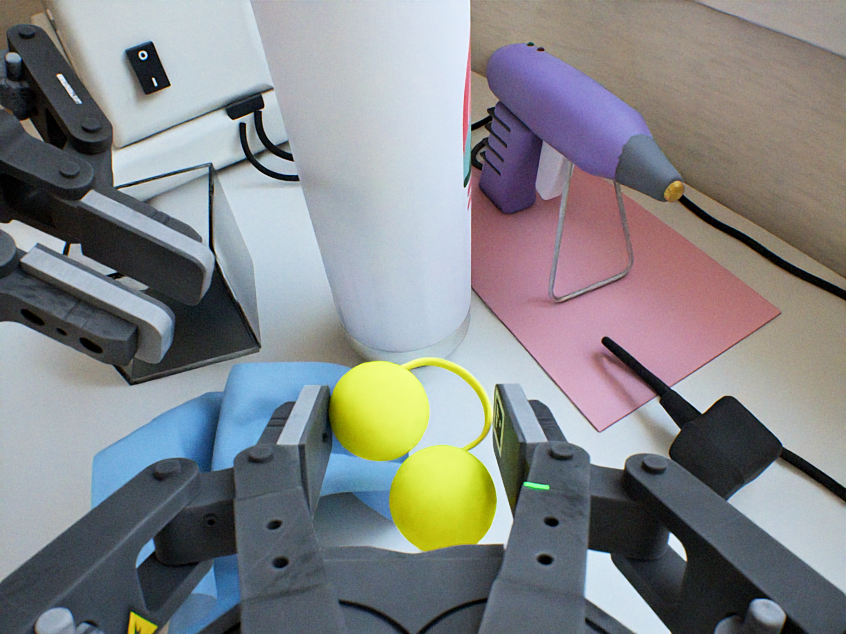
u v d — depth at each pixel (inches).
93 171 5.36
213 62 13.78
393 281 8.76
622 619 7.52
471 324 11.51
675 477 3.98
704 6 11.75
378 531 8.72
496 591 2.56
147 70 12.72
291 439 4.71
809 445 9.01
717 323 10.91
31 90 5.90
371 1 5.45
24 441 10.33
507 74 10.54
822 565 7.65
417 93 6.42
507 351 10.97
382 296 9.06
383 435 5.54
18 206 5.57
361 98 6.30
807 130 11.74
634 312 11.29
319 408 5.38
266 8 5.84
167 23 12.50
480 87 18.75
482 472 5.40
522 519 3.25
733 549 3.17
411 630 2.71
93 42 11.78
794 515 8.23
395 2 5.52
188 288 5.76
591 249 12.67
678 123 14.77
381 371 5.78
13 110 6.03
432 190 7.63
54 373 11.47
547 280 12.10
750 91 12.48
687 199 13.51
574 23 16.03
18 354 11.94
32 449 10.19
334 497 9.17
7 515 9.26
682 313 11.17
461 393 10.38
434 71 6.36
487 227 13.47
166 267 5.56
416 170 7.24
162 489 3.86
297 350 11.40
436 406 10.23
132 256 5.56
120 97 12.92
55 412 10.76
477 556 3.32
